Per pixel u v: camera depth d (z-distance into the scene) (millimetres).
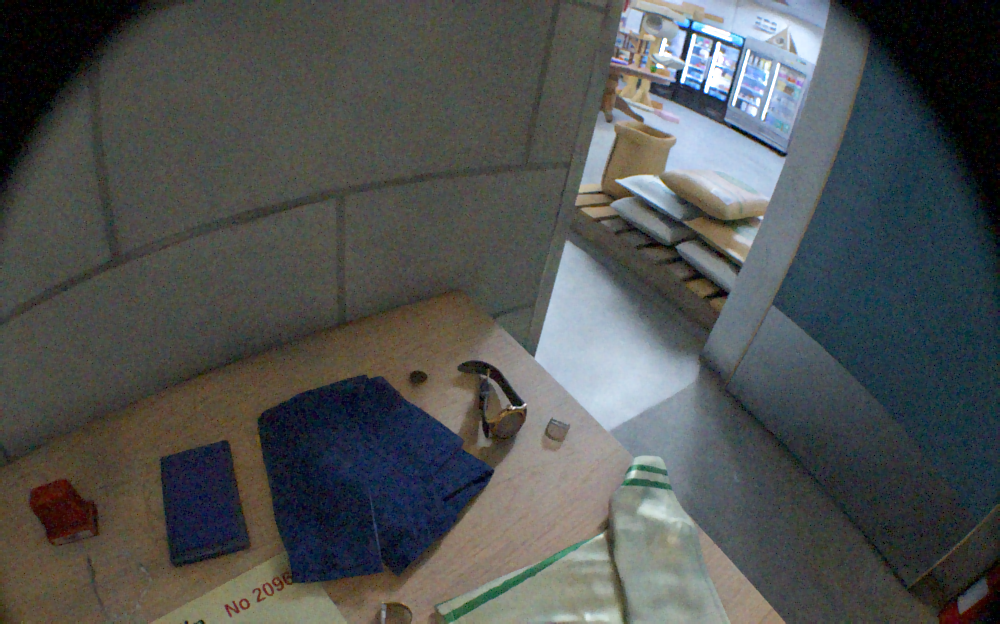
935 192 790
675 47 7730
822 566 1268
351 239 479
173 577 317
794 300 1378
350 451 388
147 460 382
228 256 402
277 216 408
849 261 1152
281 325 497
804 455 1527
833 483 1442
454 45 375
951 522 1014
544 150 538
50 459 350
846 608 1162
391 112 399
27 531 292
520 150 520
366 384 453
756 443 1598
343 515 359
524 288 701
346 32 310
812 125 1082
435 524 379
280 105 330
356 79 352
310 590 338
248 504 377
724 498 1410
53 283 283
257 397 455
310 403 406
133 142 263
